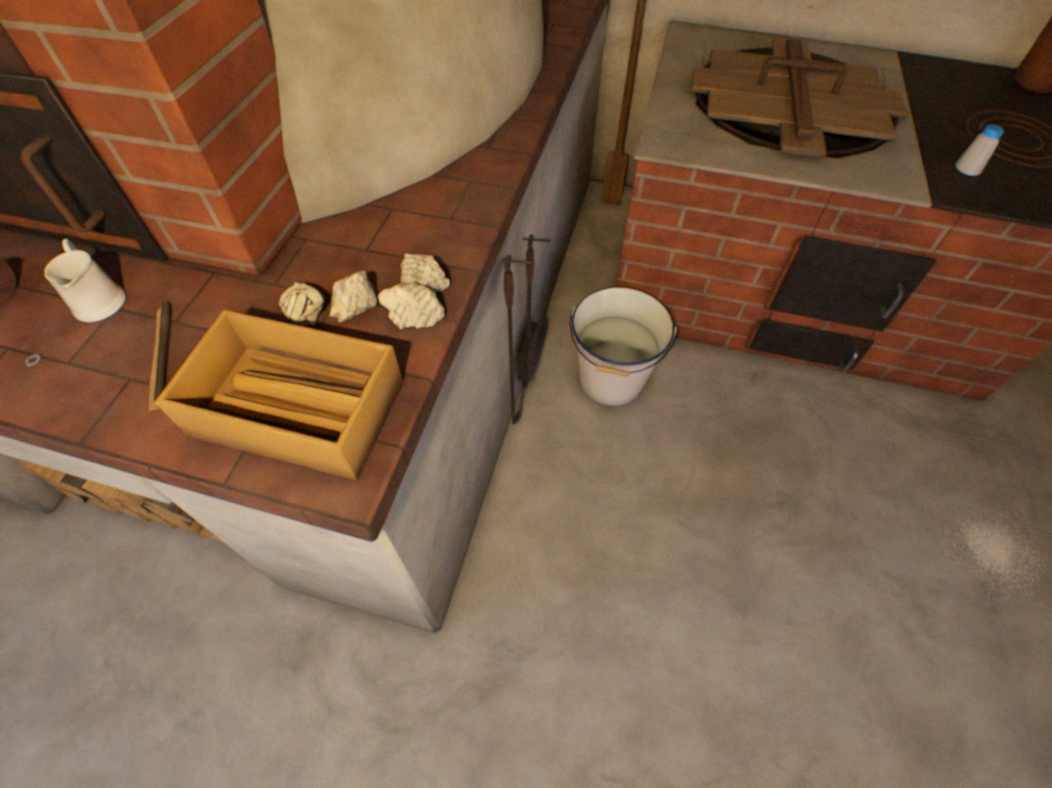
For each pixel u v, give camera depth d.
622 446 1.716
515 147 1.217
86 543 1.550
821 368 1.875
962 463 1.676
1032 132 1.501
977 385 1.752
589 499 1.621
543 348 1.927
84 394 0.864
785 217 1.472
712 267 1.665
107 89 0.749
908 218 1.383
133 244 0.994
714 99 1.529
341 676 1.365
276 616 1.444
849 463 1.679
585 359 1.644
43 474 1.415
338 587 1.263
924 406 1.790
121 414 0.844
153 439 0.820
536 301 1.756
